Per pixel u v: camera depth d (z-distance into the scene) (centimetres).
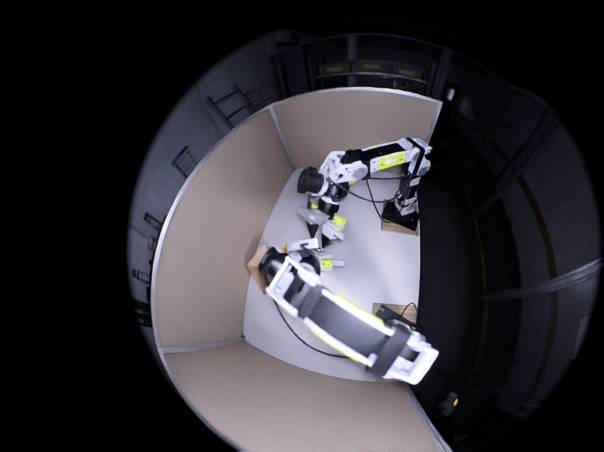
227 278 45.7
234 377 18.8
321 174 31.2
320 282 21.9
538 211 98.8
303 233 73.3
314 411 21.0
